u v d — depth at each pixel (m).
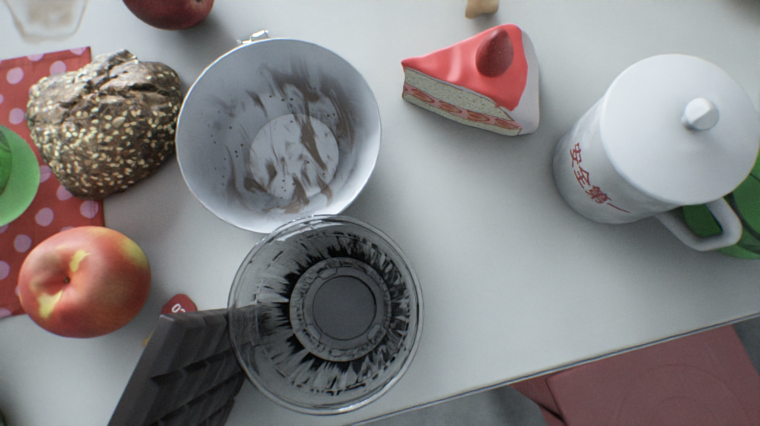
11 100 0.382
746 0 0.395
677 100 0.271
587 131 0.304
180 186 0.370
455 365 0.345
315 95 0.362
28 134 0.377
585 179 0.316
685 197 0.267
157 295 0.355
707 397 0.615
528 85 0.330
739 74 0.384
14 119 0.380
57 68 0.387
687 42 0.389
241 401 0.341
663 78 0.277
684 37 0.390
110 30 0.394
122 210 0.367
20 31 0.394
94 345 0.349
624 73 0.282
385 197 0.367
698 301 0.352
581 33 0.391
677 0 0.396
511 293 0.354
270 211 0.344
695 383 0.618
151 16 0.349
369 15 0.395
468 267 0.357
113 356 0.347
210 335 0.216
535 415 1.036
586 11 0.394
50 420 0.340
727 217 0.283
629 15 0.394
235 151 0.359
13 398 0.343
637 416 0.611
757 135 0.274
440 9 0.396
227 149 0.354
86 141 0.335
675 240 0.360
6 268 0.358
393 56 0.388
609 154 0.274
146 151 0.350
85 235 0.304
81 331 0.297
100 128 0.337
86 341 0.349
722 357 0.623
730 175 0.268
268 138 0.372
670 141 0.267
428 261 0.358
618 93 0.278
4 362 0.347
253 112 0.363
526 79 0.323
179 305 0.350
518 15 0.394
